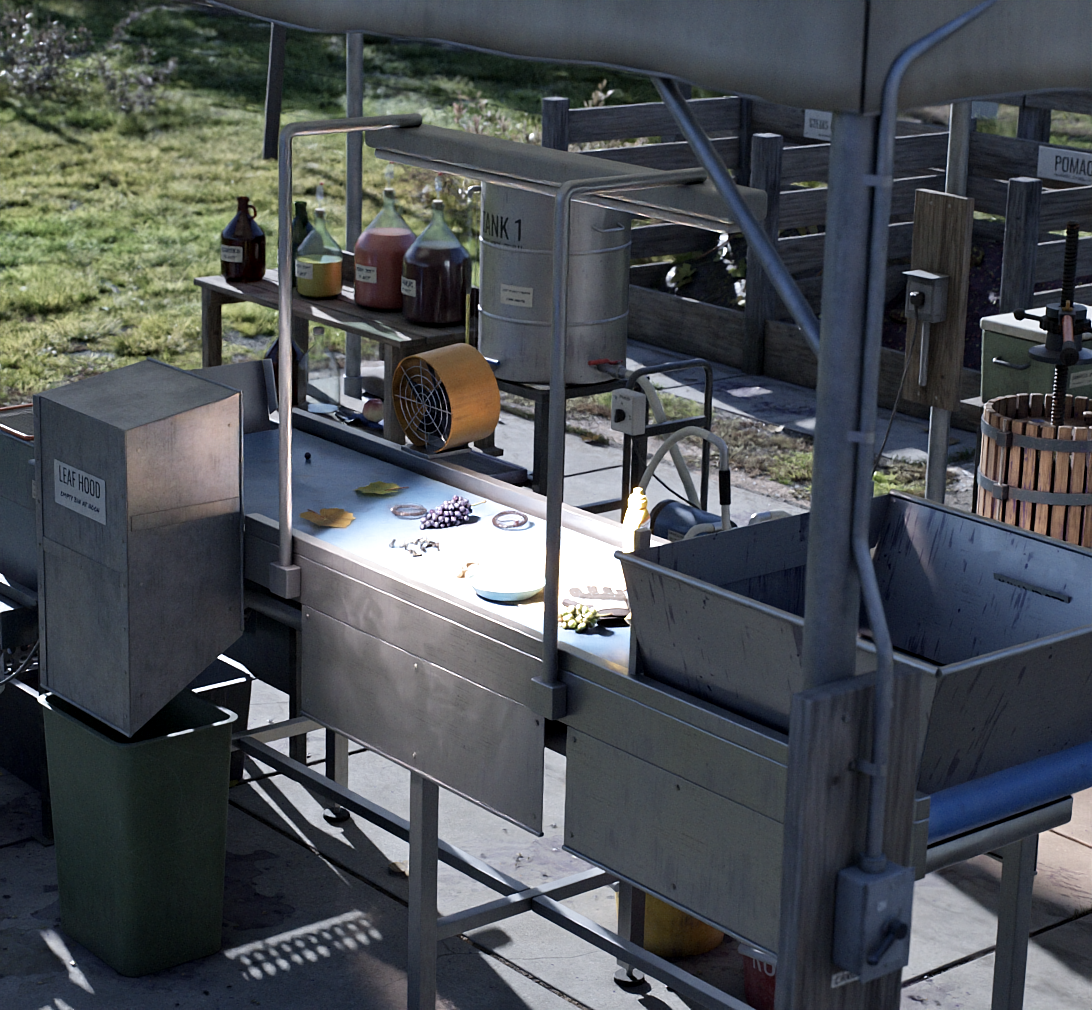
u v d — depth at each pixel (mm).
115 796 5020
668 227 11902
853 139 2658
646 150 11710
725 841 4032
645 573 4050
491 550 4922
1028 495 6210
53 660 5168
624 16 2892
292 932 5354
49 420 5032
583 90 19101
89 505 4952
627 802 4210
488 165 4648
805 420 9792
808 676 2823
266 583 4990
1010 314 8354
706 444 7659
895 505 4468
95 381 5106
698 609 3978
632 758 4183
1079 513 6206
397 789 6124
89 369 10296
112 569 4919
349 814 5942
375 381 9939
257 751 5644
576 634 4462
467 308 7878
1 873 5603
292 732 5795
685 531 7453
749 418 9835
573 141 11417
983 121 18704
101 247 12909
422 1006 4800
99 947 5201
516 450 9244
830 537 2770
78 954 5230
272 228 13446
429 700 4614
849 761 2800
